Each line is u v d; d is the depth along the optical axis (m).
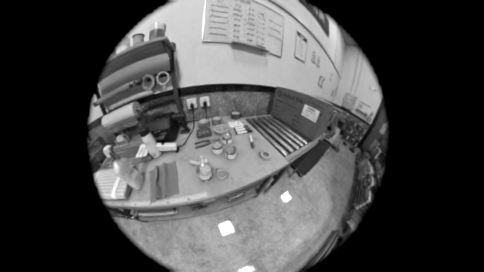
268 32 0.540
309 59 0.899
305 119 0.634
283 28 0.517
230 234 0.550
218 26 0.405
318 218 0.546
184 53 0.465
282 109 0.853
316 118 0.536
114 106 0.332
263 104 1.073
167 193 0.255
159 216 0.454
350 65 1.114
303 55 0.822
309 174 1.112
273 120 0.935
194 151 0.491
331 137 0.701
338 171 1.047
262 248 0.418
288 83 1.049
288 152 0.557
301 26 0.505
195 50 0.487
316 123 0.545
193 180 0.344
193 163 0.403
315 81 1.254
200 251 0.360
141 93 0.460
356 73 1.039
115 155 0.136
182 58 0.484
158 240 0.306
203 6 0.228
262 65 0.781
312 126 0.584
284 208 0.758
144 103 0.469
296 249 0.333
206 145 0.541
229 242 0.479
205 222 0.626
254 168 0.422
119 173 0.144
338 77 1.644
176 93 0.561
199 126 0.688
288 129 0.775
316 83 1.300
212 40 0.474
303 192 0.887
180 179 0.336
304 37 0.626
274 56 0.748
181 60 0.490
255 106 1.043
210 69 0.639
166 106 0.632
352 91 1.477
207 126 0.709
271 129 0.787
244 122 0.820
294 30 0.550
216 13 0.310
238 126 0.754
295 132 0.767
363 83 0.933
